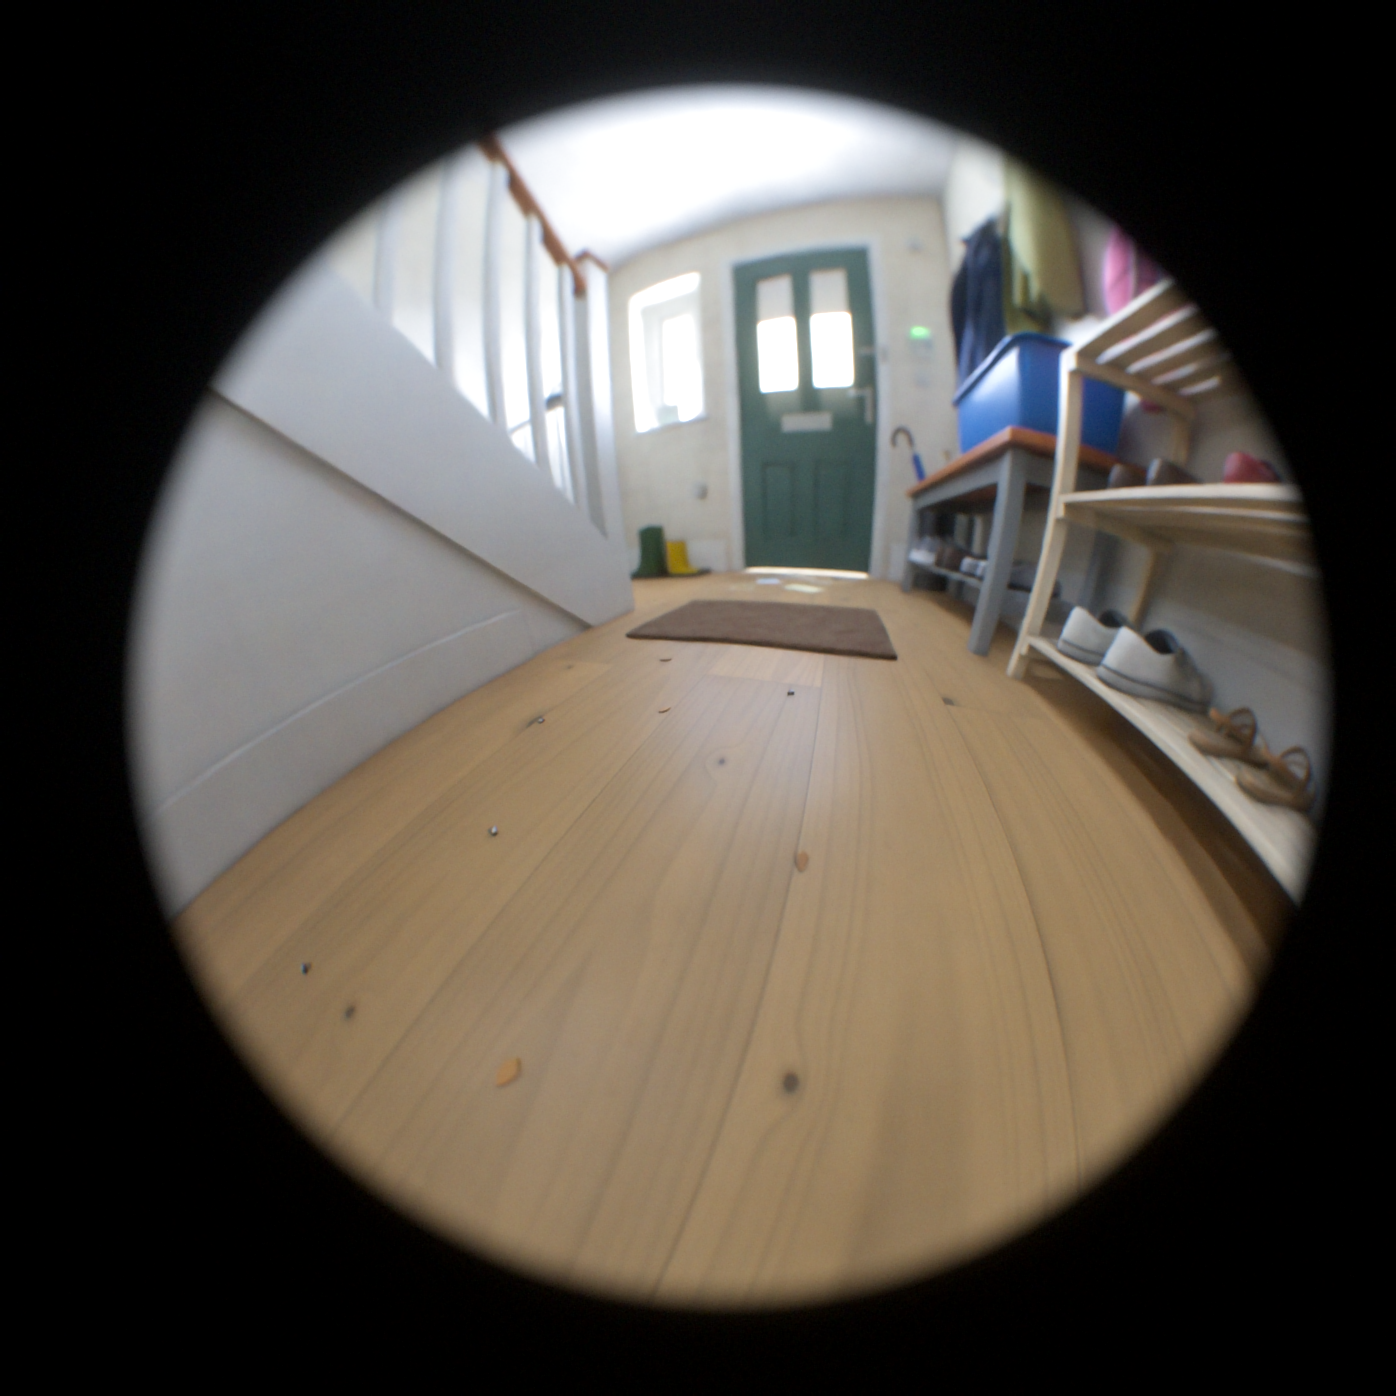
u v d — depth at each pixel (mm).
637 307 1083
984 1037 77
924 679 438
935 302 653
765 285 966
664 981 130
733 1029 107
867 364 977
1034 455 308
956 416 962
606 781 277
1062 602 423
